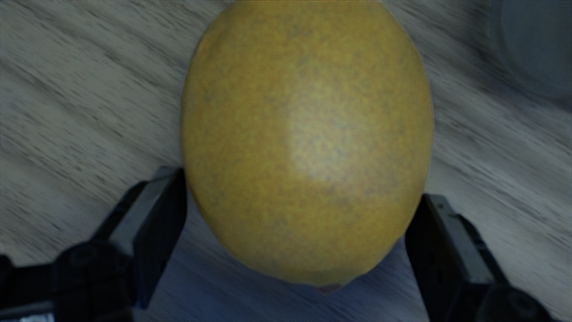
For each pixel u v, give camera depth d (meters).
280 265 0.096
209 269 0.153
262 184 0.085
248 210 0.089
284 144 0.082
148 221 0.090
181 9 0.158
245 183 0.087
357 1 0.093
